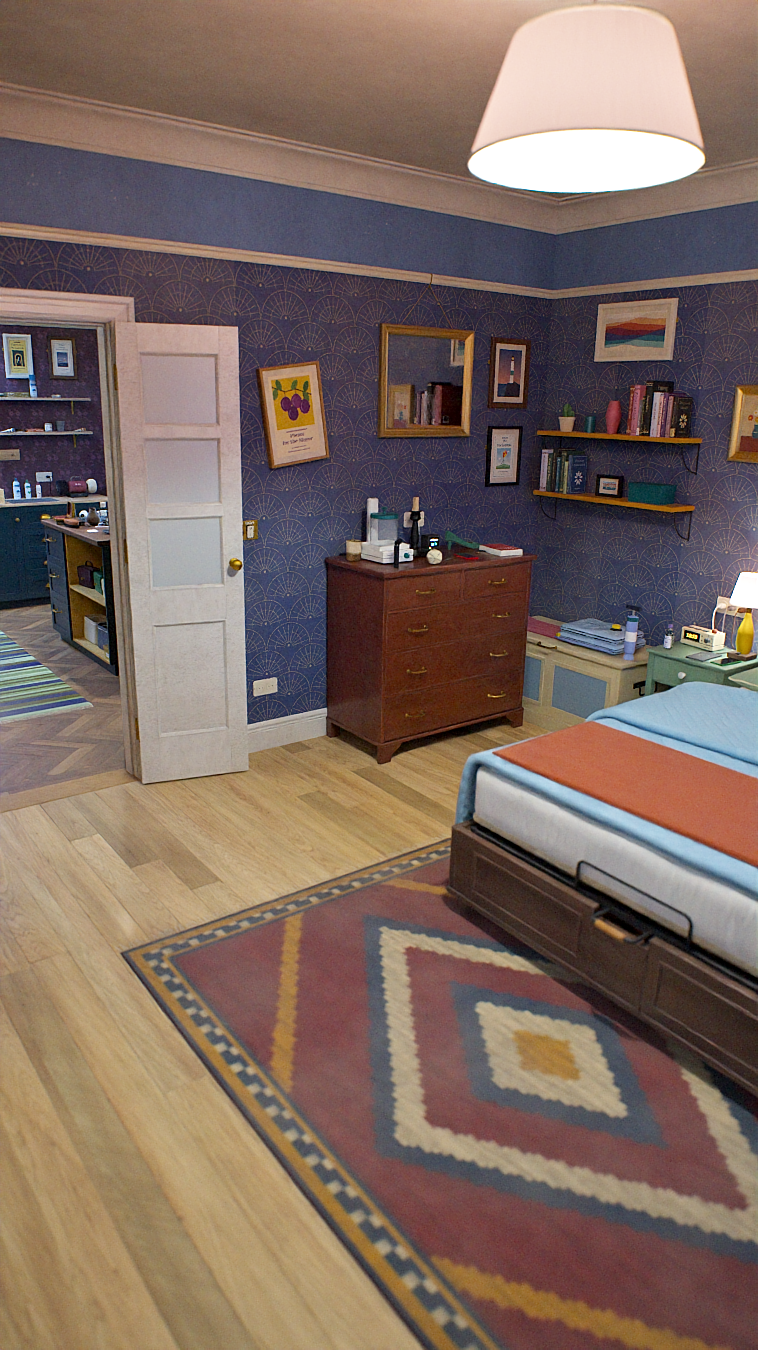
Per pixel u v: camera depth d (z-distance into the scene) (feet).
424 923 10.122
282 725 15.234
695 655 13.990
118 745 15.178
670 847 7.843
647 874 8.089
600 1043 8.231
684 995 7.785
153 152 11.588
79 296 11.493
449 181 14.112
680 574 15.270
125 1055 7.984
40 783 13.613
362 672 14.606
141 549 12.605
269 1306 5.735
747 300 13.466
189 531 12.828
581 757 9.708
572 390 16.514
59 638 21.840
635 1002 8.273
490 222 15.257
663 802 8.630
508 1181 6.719
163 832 12.162
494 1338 5.535
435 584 14.365
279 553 14.403
